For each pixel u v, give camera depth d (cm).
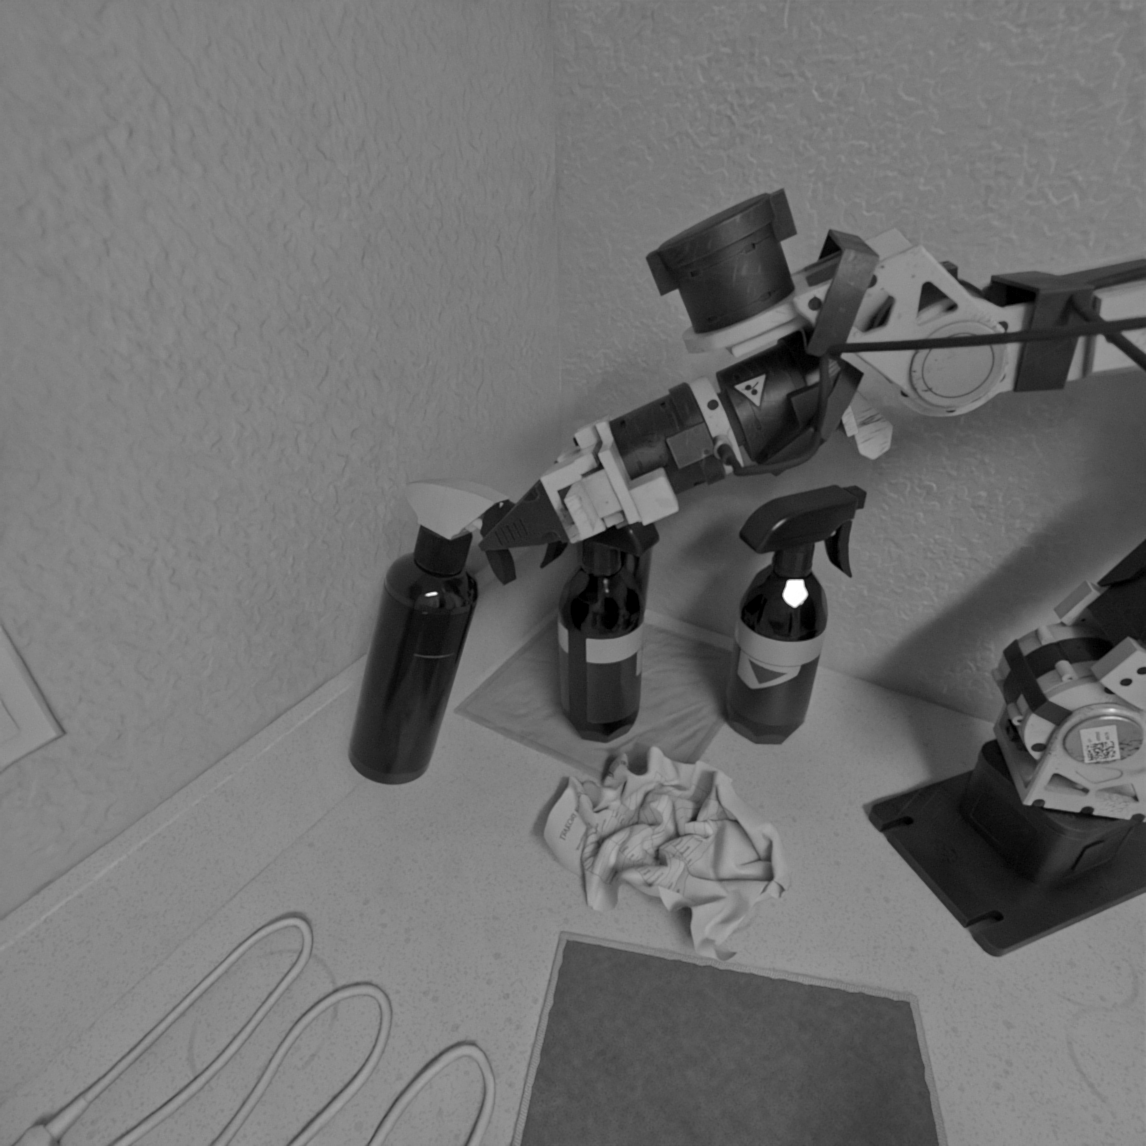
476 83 52.2
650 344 66.1
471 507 43.5
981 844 53.2
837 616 69.3
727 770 61.1
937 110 47.0
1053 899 49.4
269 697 51.8
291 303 44.3
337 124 43.5
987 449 55.1
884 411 57.9
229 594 46.4
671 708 67.7
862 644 69.3
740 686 61.0
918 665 67.1
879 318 38.7
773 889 49.7
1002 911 48.7
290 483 48.1
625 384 69.5
